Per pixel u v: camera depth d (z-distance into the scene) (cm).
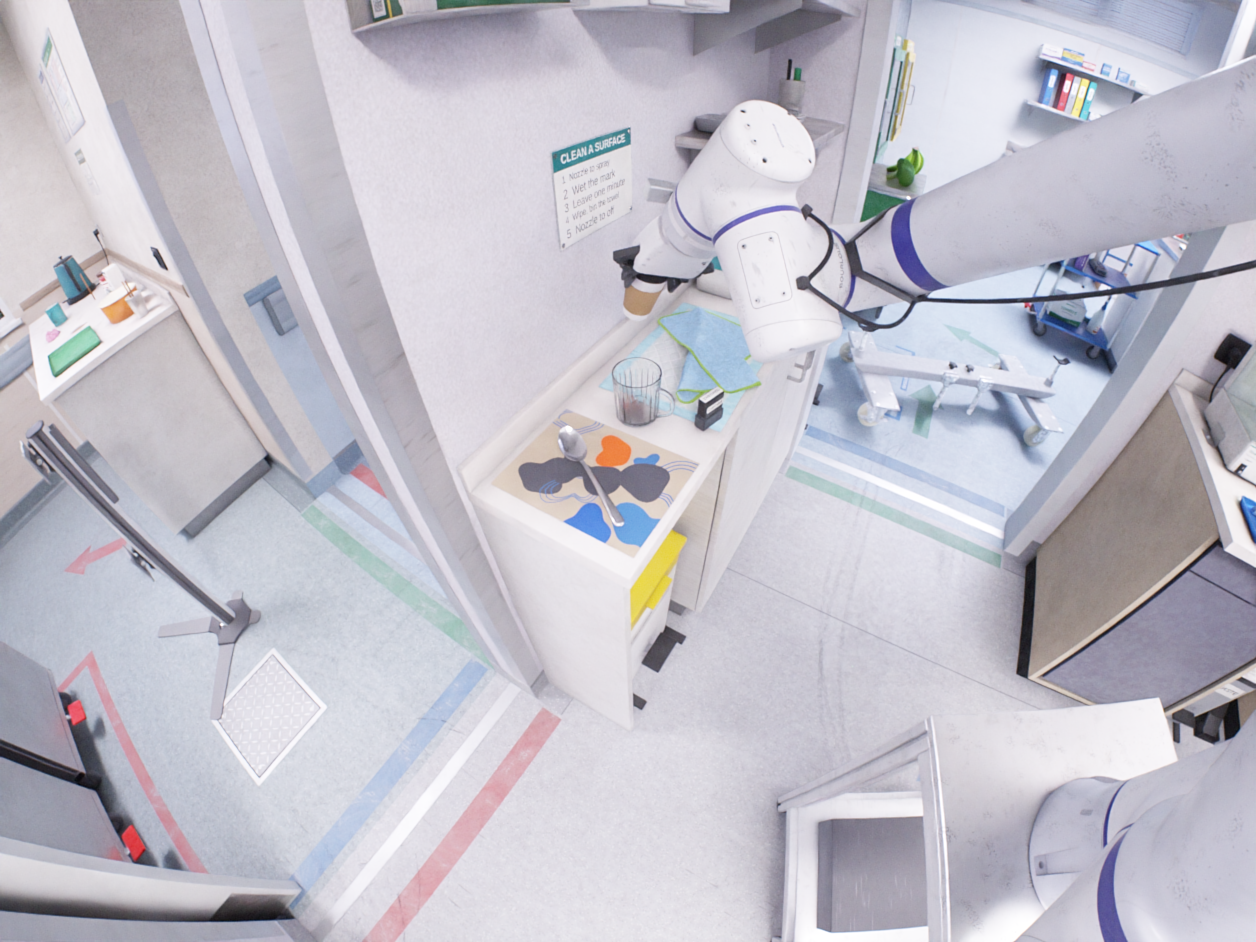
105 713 123.7
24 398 174.3
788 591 159.4
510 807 117.4
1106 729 47.3
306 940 85.4
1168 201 19.0
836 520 177.9
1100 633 97.2
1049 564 139.2
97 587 160.2
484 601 92.7
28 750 80.2
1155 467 93.7
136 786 108.8
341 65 33.4
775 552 170.0
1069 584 121.0
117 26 66.0
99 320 143.1
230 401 176.7
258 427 177.2
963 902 37.7
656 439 81.0
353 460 203.9
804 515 180.1
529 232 64.9
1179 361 89.2
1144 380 98.4
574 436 80.3
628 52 63.8
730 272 47.7
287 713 132.2
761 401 101.0
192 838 101.6
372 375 52.4
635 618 104.8
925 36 307.2
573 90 58.9
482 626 108.1
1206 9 154.4
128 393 136.9
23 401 174.2
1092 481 125.9
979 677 132.5
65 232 165.8
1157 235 21.8
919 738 55.8
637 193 83.4
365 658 146.5
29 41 83.1
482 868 106.1
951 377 199.5
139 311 134.0
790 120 41.3
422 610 158.5
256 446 195.1
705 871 104.9
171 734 122.8
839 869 84.3
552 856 108.7
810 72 103.7
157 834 100.0
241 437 186.9
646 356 96.4
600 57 59.7
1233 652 72.1
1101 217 23.8
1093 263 229.8
